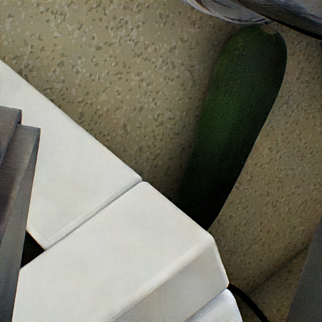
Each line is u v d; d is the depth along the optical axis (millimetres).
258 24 589
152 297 266
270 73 579
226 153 607
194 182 623
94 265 275
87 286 270
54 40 523
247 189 710
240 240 739
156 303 268
